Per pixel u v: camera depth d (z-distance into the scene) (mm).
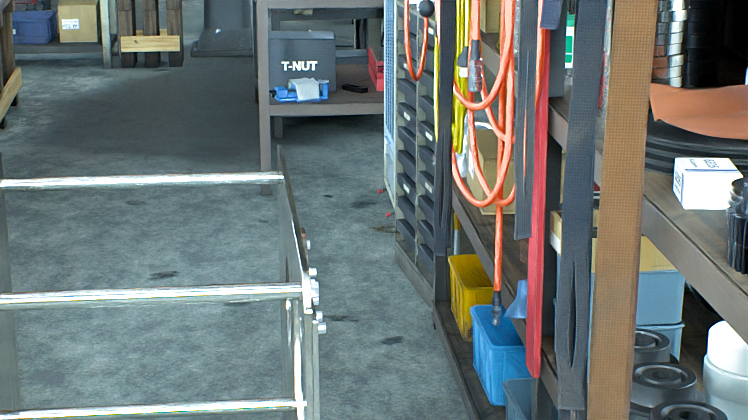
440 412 3616
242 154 6352
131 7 8396
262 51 5518
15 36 8470
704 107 2070
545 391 2690
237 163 6189
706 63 2607
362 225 5257
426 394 3728
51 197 5641
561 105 2456
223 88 7877
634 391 2115
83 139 6645
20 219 5336
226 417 3586
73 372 3875
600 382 1813
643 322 2415
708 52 2604
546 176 2569
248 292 2325
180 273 4709
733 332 2288
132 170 6068
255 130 6833
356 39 8500
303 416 2418
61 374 3861
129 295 2303
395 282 4618
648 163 2017
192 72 8364
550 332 2656
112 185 3106
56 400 3690
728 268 1576
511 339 3700
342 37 9669
